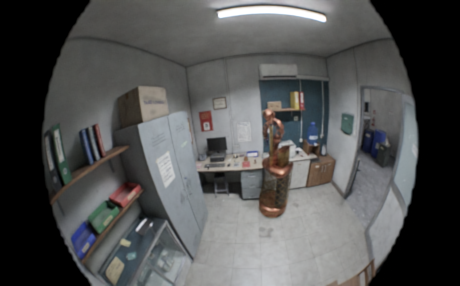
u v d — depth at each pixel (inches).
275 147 69.89
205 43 60.40
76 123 16.31
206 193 111.69
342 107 69.41
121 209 25.43
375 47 19.35
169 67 71.80
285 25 42.57
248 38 59.77
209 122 108.34
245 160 97.18
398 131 52.70
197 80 98.94
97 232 14.53
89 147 19.66
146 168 34.86
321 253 40.33
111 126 32.18
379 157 75.31
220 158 101.02
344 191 67.70
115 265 15.34
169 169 46.10
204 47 65.68
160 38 41.52
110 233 23.14
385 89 22.90
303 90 89.36
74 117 15.25
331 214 60.78
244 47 73.40
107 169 29.19
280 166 65.36
